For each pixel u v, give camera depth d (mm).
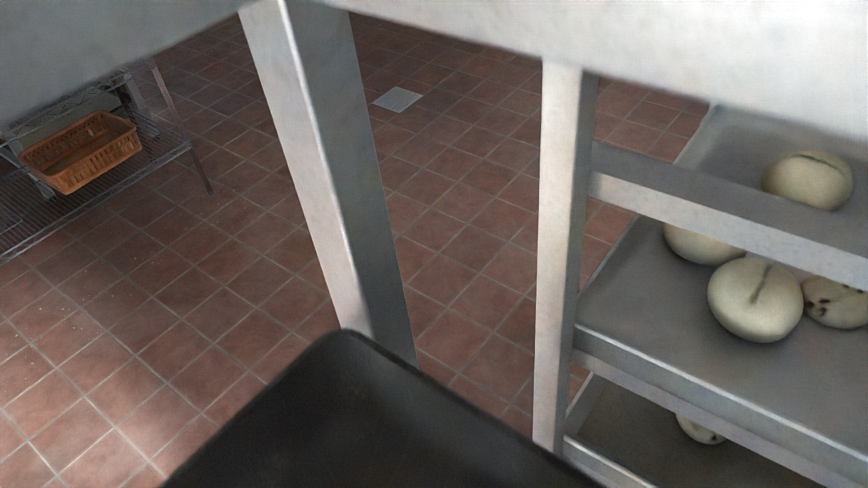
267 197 2783
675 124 2874
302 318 2247
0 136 2061
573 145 367
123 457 1912
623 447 667
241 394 2036
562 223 414
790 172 609
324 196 228
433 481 241
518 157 2812
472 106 3159
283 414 259
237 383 2069
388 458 250
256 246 2553
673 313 552
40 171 2371
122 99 2822
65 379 2153
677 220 386
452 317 2181
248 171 2943
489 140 2930
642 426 683
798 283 518
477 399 1935
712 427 491
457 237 2473
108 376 2144
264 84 207
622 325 548
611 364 522
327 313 2252
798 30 95
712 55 106
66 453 1942
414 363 325
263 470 250
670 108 2971
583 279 2248
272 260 2483
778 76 101
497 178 2717
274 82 202
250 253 2526
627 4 110
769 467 637
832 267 342
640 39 113
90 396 2091
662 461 652
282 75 196
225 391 2051
